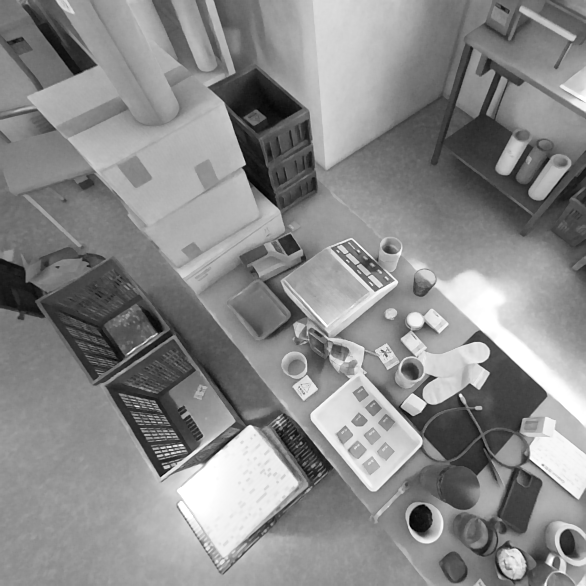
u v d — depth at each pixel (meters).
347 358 1.063
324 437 0.981
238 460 0.963
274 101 1.093
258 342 1.083
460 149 2.273
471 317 2.009
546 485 0.944
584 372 1.898
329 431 0.984
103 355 1.882
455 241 2.207
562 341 1.964
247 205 1.034
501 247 2.198
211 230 1.013
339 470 0.949
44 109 0.740
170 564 1.530
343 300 1.025
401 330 1.108
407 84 2.340
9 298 1.767
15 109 1.763
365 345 1.086
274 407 1.796
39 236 2.159
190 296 2.026
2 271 1.836
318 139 2.215
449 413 1.010
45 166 1.784
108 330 1.806
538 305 2.048
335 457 0.961
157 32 1.649
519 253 2.183
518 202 2.115
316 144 2.277
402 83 2.298
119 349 1.892
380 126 2.468
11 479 1.650
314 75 1.828
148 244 2.155
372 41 1.886
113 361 1.759
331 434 0.980
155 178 0.776
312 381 1.041
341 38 1.741
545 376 1.885
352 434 0.978
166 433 1.736
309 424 0.994
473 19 2.222
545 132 2.301
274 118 1.125
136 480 1.653
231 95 1.059
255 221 1.111
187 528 1.582
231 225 1.053
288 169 1.126
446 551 0.881
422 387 1.037
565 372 1.896
